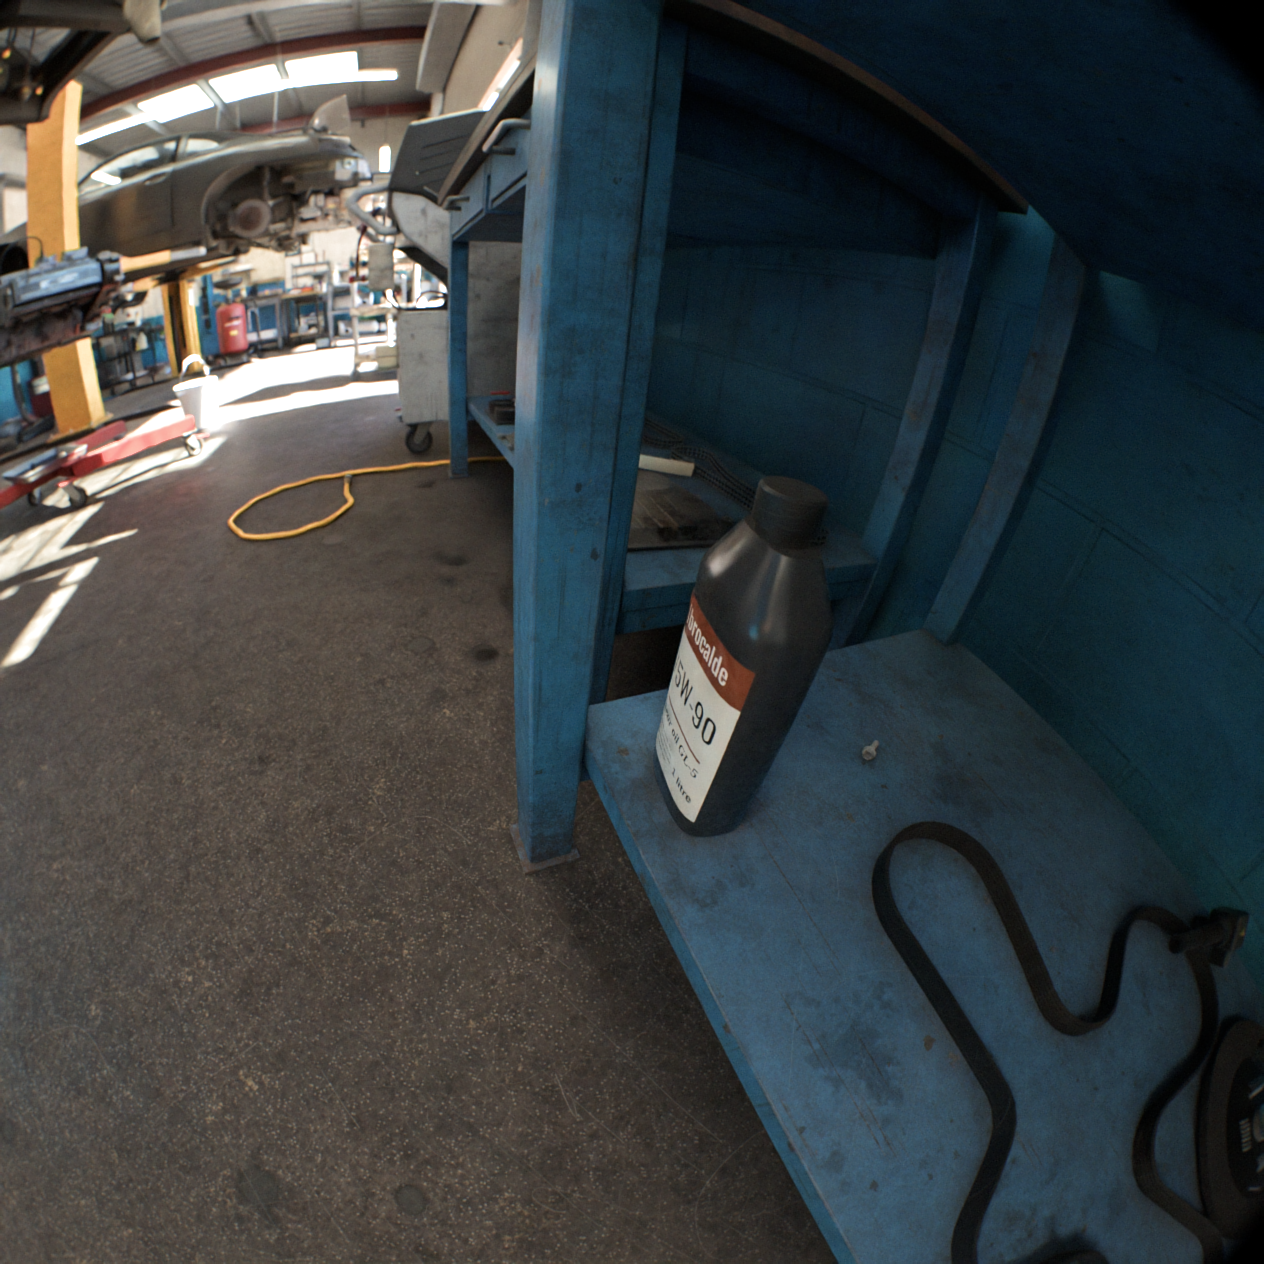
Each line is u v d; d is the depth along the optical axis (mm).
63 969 314
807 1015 255
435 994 414
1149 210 115
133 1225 140
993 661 616
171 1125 241
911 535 728
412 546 1100
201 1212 183
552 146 159
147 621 818
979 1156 155
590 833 582
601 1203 268
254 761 604
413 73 4463
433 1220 240
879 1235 132
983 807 388
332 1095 316
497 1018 403
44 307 834
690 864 346
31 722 568
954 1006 231
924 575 721
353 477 1446
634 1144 313
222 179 2207
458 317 1168
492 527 1197
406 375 1387
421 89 3597
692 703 323
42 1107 184
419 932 464
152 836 483
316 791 584
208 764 587
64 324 1006
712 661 290
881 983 268
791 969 282
